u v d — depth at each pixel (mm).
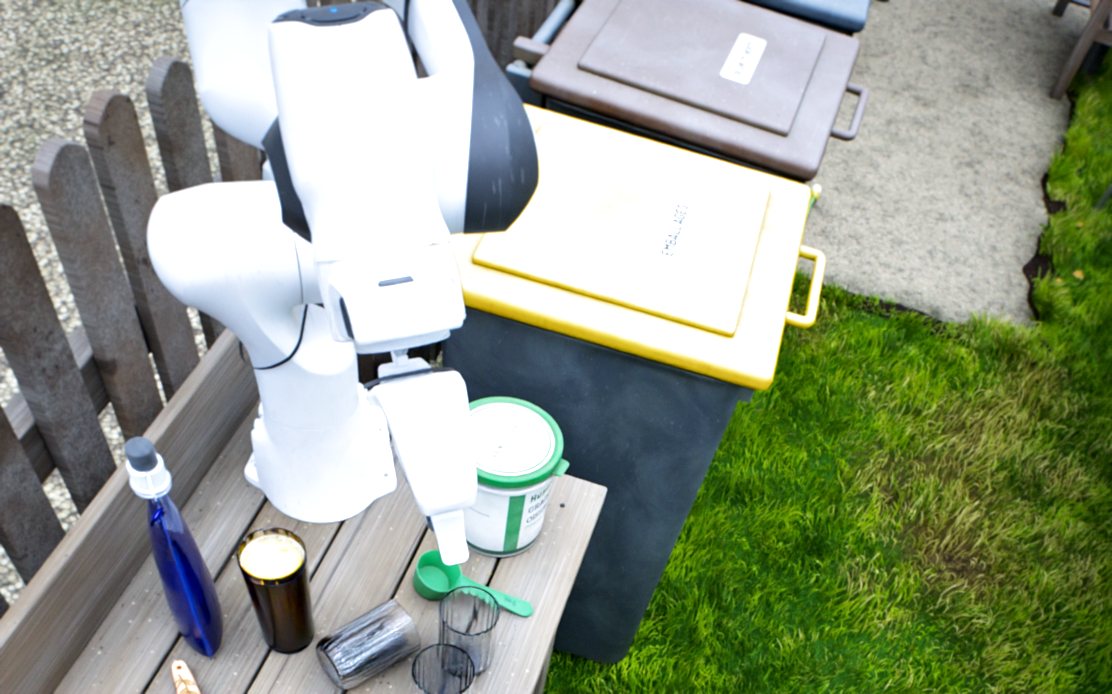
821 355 2697
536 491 1090
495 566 1192
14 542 1038
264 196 865
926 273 3024
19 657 926
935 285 2998
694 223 1406
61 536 1118
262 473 1154
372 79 524
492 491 1063
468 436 561
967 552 2435
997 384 2771
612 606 1867
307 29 513
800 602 2271
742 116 1583
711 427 1413
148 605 1076
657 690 2085
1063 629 2340
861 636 2245
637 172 1452
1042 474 2595
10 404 1046
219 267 862
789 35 1748
